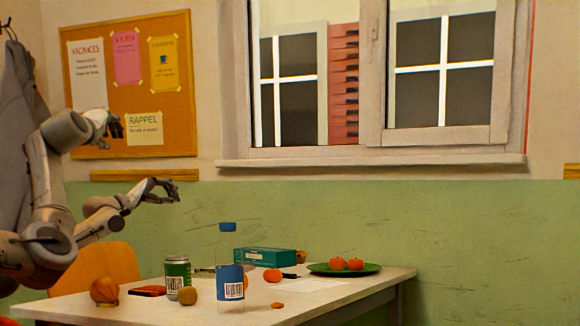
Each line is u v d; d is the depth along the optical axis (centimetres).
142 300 159.4
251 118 249.8
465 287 216.3
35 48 272.9
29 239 110.0
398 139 220.4
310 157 238.9
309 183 234.1
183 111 250.8
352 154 231.3
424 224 218.1
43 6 272.4
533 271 205.3
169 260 155.2
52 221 118.9
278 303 148.4
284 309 147.7
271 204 243.0
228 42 245.2
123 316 140.0
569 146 193.0
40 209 119.7
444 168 211.1
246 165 237.5
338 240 233.7
